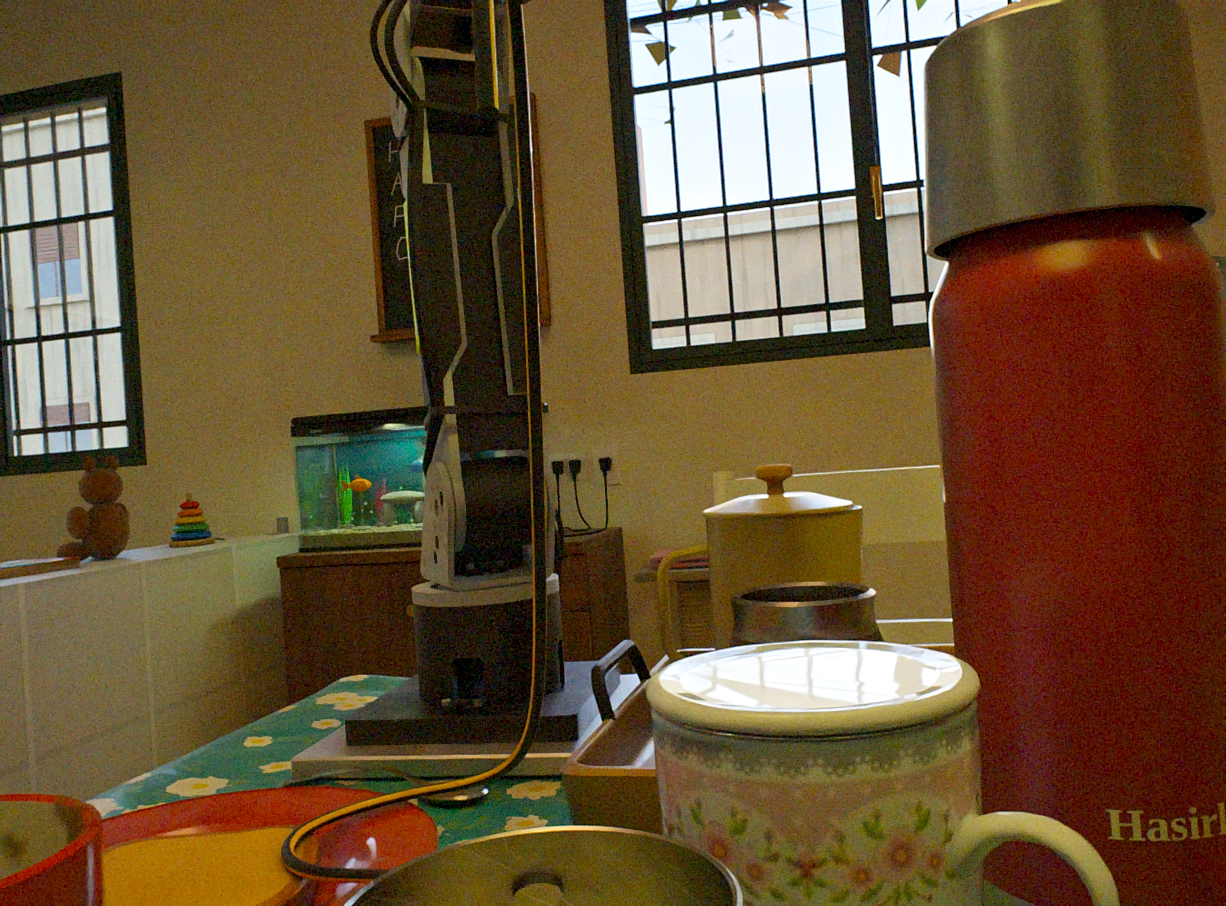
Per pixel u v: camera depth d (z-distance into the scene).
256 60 3.209
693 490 2.855
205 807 0.492
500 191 0.646
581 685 0.640
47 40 3.414
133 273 3.336
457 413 0.599
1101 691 0.291
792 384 2.784
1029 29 0.300
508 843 0.201
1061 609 0.296
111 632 2.323
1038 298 0.297
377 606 2.645
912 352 2.702
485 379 0.623
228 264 3.238
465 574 0.648
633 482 2.900
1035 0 0.301
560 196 2.952
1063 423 0.294
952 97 0.319
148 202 3.314
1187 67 0.303
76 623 2.225
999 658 0.311
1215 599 0.291
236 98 3.228
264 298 3.205
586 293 2.933
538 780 0.549
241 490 3.229
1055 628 0.297
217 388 3.250
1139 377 0.288
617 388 2.911
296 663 2.707
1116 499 0.289
